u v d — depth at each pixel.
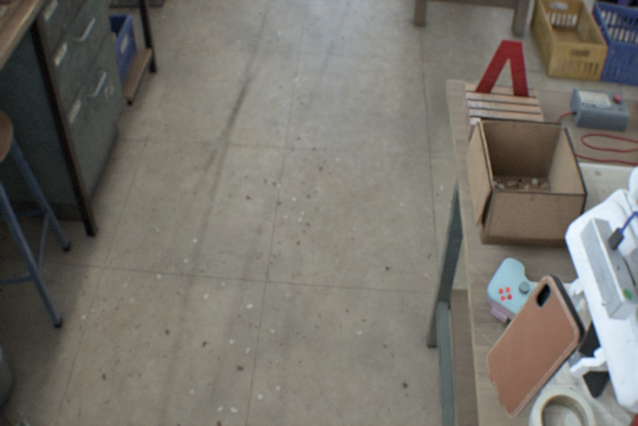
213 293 2.108
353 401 1.861
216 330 2.016
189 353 1.961
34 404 1.826
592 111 1.344
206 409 1.840
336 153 2.540
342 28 3.121
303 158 2.522
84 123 2.151
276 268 2.176
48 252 2.211
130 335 1.998
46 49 1.782
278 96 2.772
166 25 3.155
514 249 1.151
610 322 0.605
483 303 1.075
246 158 2.521
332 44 3.030
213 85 2.826
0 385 1.765
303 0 3.295
